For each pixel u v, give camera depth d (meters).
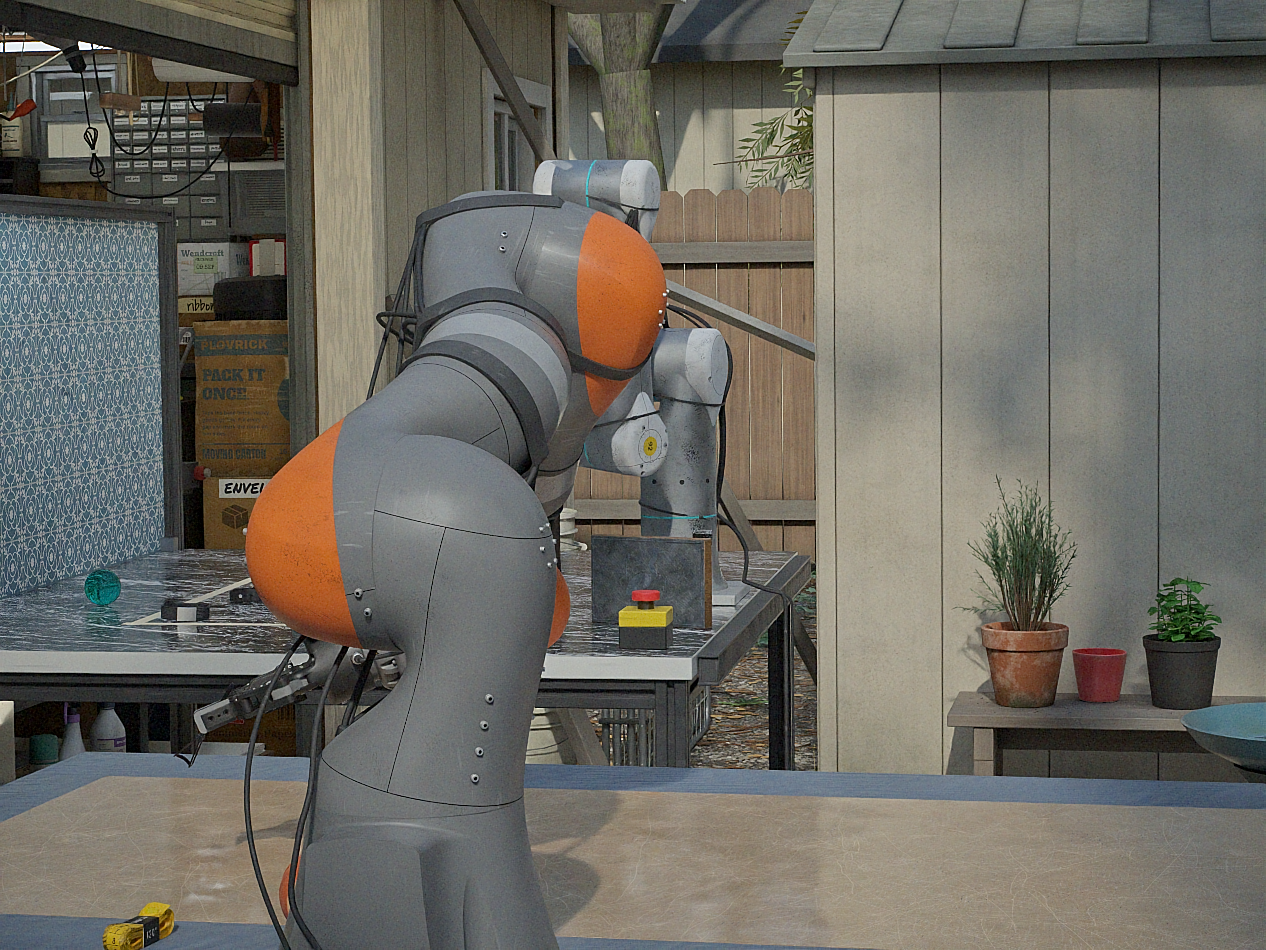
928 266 5.655
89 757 3.443
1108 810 3.025
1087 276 5.596
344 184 6.884
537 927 2.178
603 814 3.035
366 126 6.863
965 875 2.705
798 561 5.174
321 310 6.917
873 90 5.651
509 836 2.167
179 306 8.047
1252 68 5.507
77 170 9.252
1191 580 5.396
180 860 2.817
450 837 2.125
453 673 2.120
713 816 3.016
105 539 5.164
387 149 7.084
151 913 2.479
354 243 6.889
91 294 5.091
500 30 8.265
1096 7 5.746
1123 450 5.607
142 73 9.205
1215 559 5.588
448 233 2.462
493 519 2.119
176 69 7.391
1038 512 5.371
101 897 2.650
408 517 2.109
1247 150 5.520
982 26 5.646
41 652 3.998
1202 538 5.590
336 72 6.867
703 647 3.977
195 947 2.448
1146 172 5.560
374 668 2.726
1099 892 2.624
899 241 5.662
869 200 5.668
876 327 5.683
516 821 2.179
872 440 5.701
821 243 5.693
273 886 2.690
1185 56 5.461
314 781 2.158
